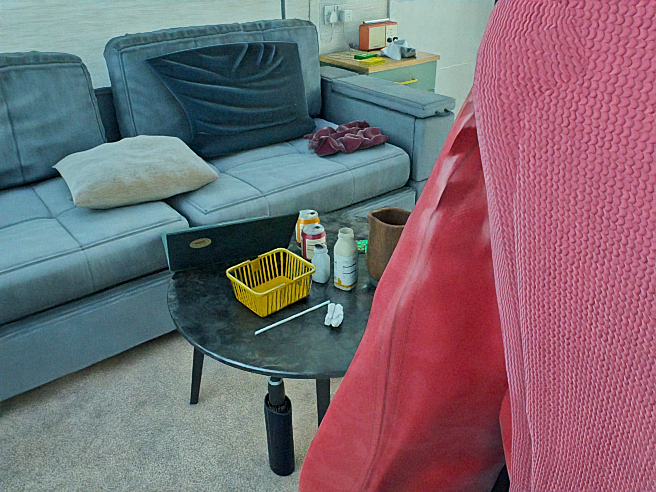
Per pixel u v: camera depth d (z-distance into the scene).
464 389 0.370
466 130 0.303
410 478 0.441
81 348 1.592
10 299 1.441
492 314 0.343
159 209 1.714
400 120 2.209
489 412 0.385
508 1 0.241
